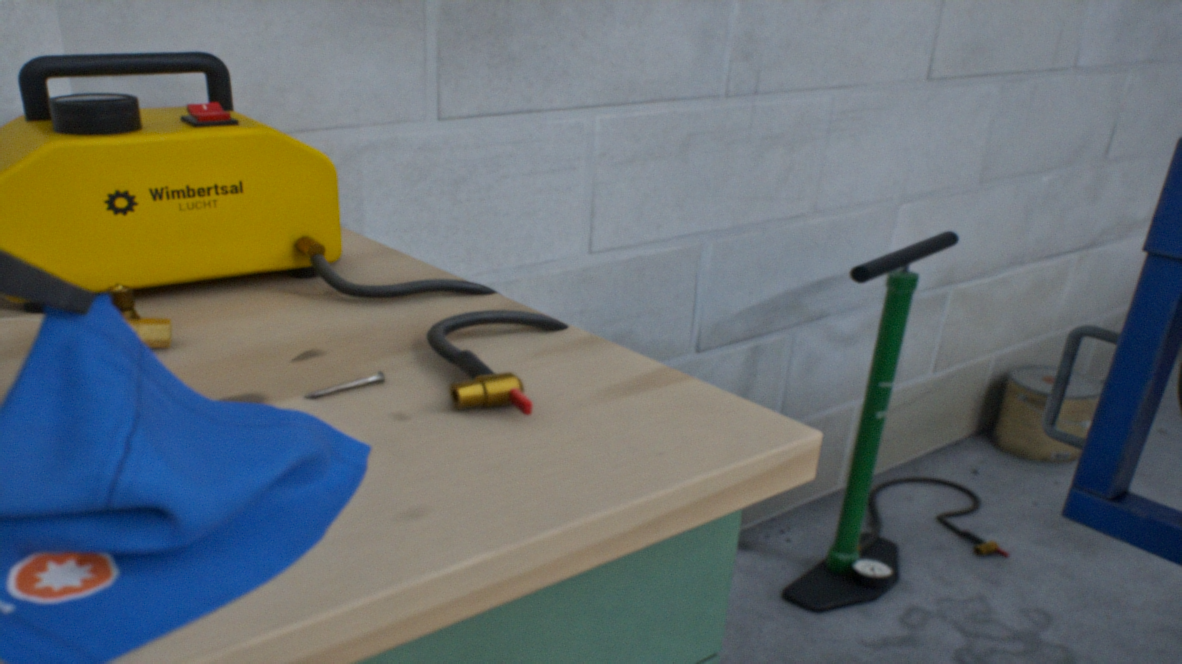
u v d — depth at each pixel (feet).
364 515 1.518
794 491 5.653
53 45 2.631
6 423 1.264
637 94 3.847
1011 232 5.918
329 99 3.134
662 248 4.268
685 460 1.707
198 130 2.293
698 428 1.823
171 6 2.761
